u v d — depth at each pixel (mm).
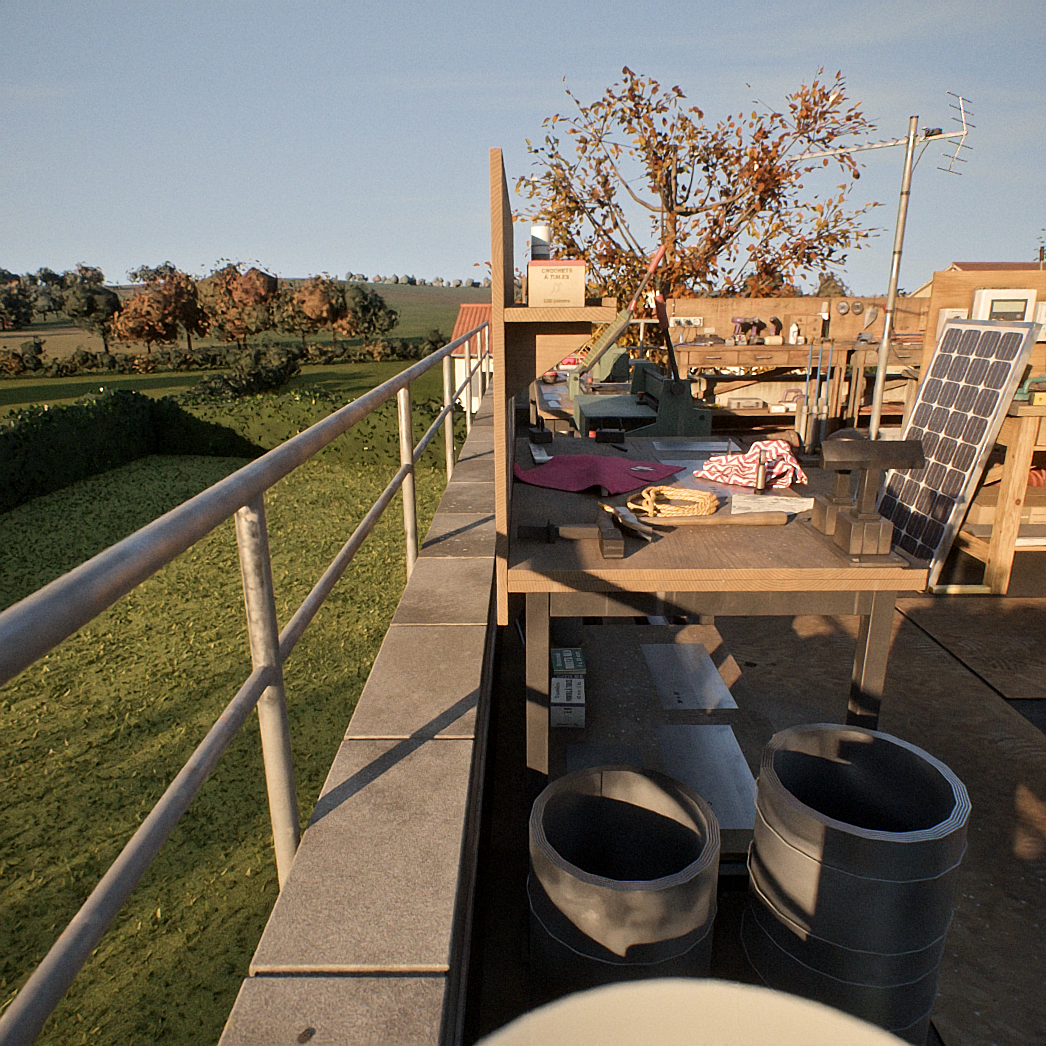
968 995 1429
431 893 1036
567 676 2105
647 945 1064
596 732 1926
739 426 7783
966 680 2597
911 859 1020
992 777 2073
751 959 1228
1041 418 3150
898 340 7199
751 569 1252
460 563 2330
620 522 1450
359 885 1051
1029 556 3852
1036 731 2291
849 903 1056
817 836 1059
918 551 3536
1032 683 2574
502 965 1512
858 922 1059
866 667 1336
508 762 2173
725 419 7826
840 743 1280
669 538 1413
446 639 1811
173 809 764
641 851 1335
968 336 3514
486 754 1981
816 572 1253
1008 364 3189
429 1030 843
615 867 1359
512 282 1992
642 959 1072
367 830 1160
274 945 954
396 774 1296
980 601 3267
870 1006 1095
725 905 1657
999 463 4387
